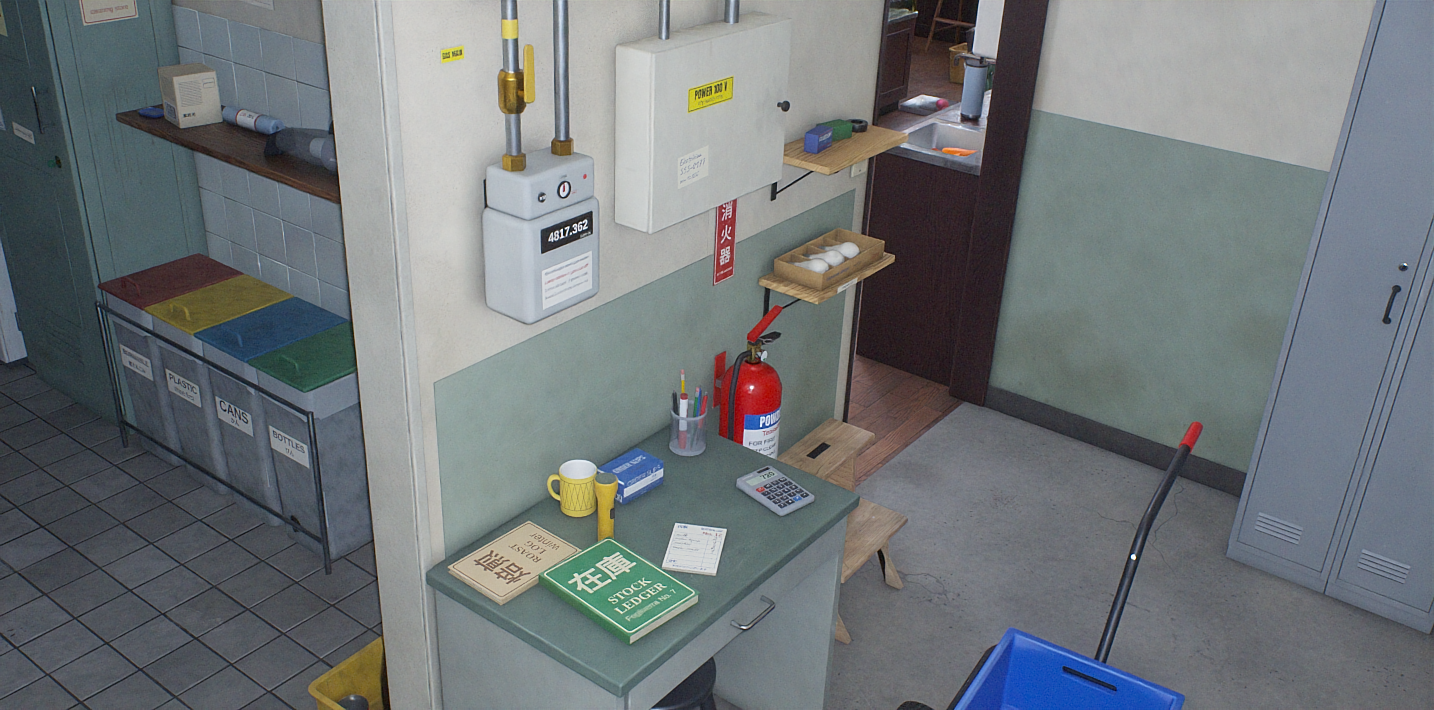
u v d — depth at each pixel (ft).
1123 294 13.459
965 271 14.703
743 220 9.618
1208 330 13.023
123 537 12.022
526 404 8.207
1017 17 13.070
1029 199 13.751
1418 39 9.898
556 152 7.353
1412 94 10.052
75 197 12.412
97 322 13.067
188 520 12.305
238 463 12.159
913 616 11.409
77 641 10.683
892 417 14.670
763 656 9.878
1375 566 11.518
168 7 12.541
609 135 8.056
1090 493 13.370
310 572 11.645
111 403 13.533
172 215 13.274
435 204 7.040
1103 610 11.596
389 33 6.380
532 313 7.315
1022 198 13.797
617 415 9.066
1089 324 13.820
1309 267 10.986
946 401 15.069
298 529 11.673
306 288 12.838
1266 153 12.086
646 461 8.786
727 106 8.442
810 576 9.264
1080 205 13.414
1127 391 13.814
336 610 11.174
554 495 8.453
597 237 7.569
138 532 12.102
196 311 12.090
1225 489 13.473
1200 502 13.297
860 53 10.252
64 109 12.030
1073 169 13.325
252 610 11.135
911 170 14.686
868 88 10.531
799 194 10.162
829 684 9.632
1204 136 12.386
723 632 7.898
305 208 12.362
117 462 13.183
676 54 7.837
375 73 6.455
